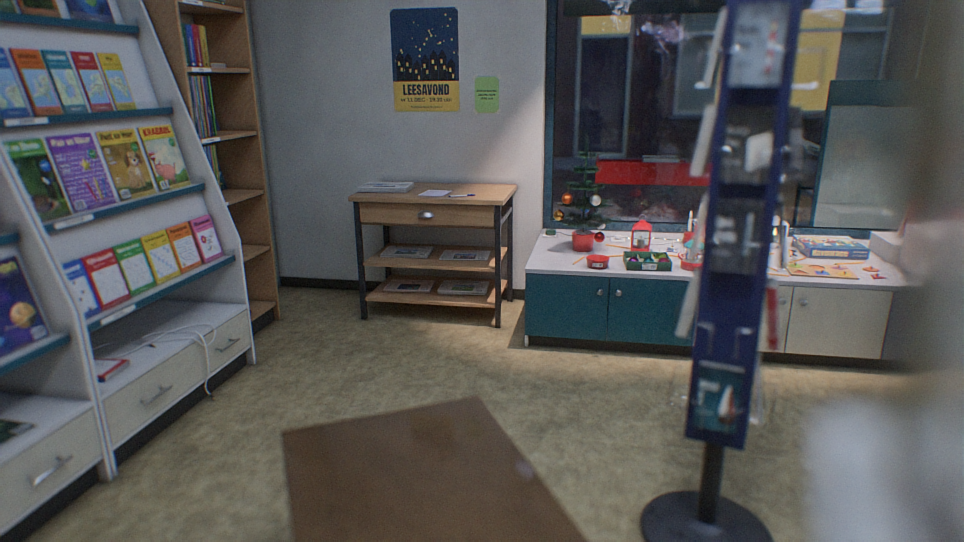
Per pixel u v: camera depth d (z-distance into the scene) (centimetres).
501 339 351.1
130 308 239.8
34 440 198.1
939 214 20.1
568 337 332.5
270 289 378.3
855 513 24.1
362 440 173.5
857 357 305.7
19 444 193.8
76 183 236.6
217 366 292.1
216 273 312.0
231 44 338.2
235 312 304.5
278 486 226.1
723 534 193.5
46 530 205.3
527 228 399.9
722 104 156.4
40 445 200.3
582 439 253.2
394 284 398.8
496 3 364.2
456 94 383.9
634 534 200.3
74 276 224.3
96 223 239.0
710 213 164.7
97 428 223.4
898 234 26.9
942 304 19.8
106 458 227.9
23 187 204.2
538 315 332.2
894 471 230.4
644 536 197.3
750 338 168.9
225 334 297.2
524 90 375.4
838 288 298.6
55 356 217.4
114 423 230.9
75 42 251.1
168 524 207.4
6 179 199.8
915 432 23.9
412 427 179.7
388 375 310.0
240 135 334.6
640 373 308.9
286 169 421.0
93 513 213.1
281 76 402.7
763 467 233.7
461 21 371.0
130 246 252.3
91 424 220.3
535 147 384.0
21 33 228.4
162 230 270.8
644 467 234.6
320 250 433.7
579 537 135.9
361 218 364.2
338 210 422.2
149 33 281.9
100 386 230.3
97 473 229.3
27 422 206.4
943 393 19.8
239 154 356.2
